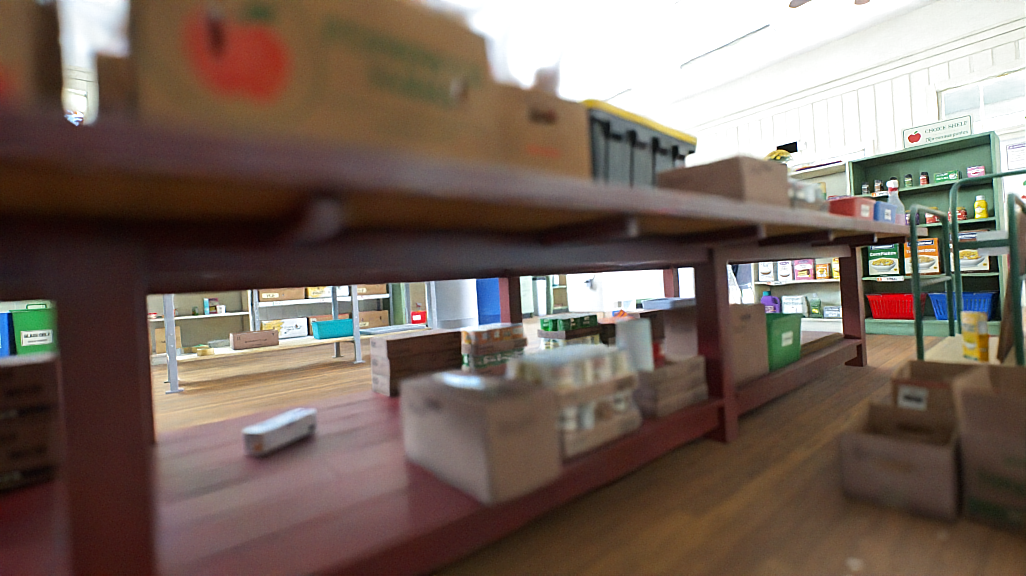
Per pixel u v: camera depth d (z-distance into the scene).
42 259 0.562
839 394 2.085
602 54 6.169
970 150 3.505
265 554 0.789
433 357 2.028
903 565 0.894
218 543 0.834
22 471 1.173
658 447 1.360
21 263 0.551
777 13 5.439
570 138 1.088
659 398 1.398
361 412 1.688
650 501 1.209
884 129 5.840
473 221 0.872
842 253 2.520
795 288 4.503
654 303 3.246
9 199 0.487
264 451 1.301
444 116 0.725
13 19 0.413
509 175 0.651
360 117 0.634
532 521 1.145
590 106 1.314
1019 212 1.620
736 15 5.427
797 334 2.102
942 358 1.823
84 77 4.751
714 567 0.924
